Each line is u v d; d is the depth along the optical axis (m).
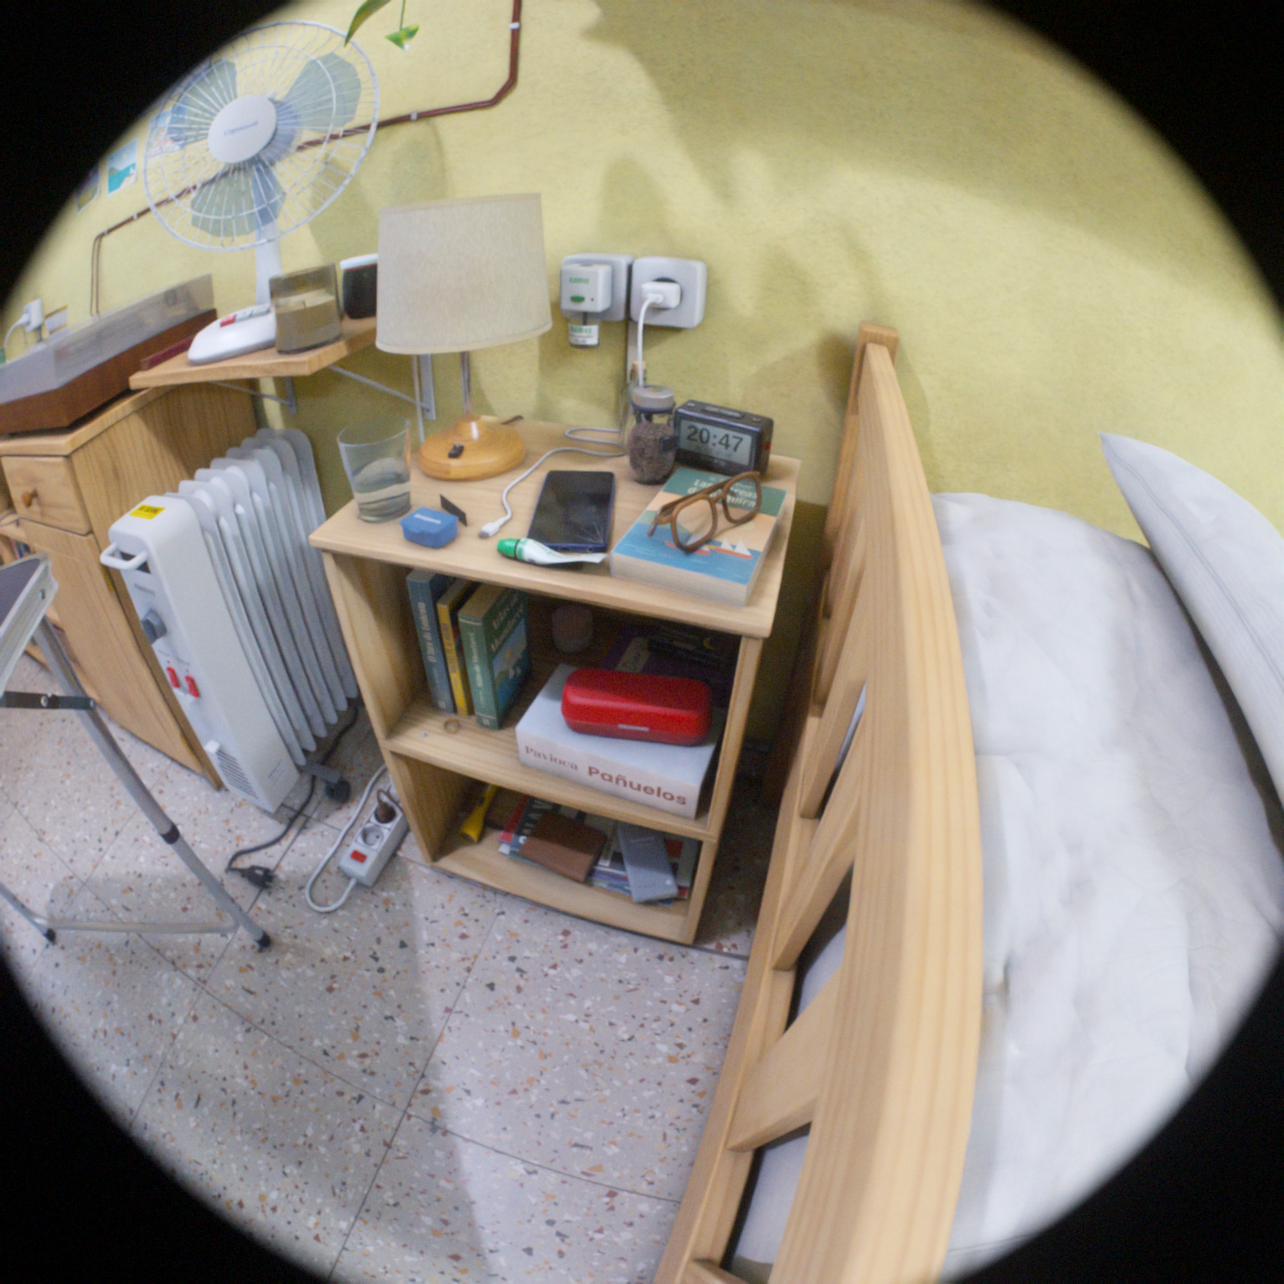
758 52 0.492
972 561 0.447
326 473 1.032
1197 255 0.438
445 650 0.753
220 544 0.732
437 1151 0.617
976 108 0.456
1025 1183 0.132
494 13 0.503
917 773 0.182
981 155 0.493
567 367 0.812
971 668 0.357
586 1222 0.555
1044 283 0.561
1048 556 0.430
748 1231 0.258
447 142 0.639
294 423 0.984
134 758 1.071
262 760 0.888
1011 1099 0.164
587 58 0.537
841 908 0.392
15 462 0.645
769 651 1.001
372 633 0.707
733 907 0.960
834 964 0.359
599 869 0.955
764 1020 0.381
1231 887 0.216
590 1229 0.547
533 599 0.998
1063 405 0.640
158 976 0.724
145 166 0.451
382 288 0.539
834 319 0.680
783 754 1.033
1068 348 0.596
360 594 0.669
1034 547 0.445
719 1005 0.828
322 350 0.580
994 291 0.592
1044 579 0.418
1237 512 0.345
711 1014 0.816
